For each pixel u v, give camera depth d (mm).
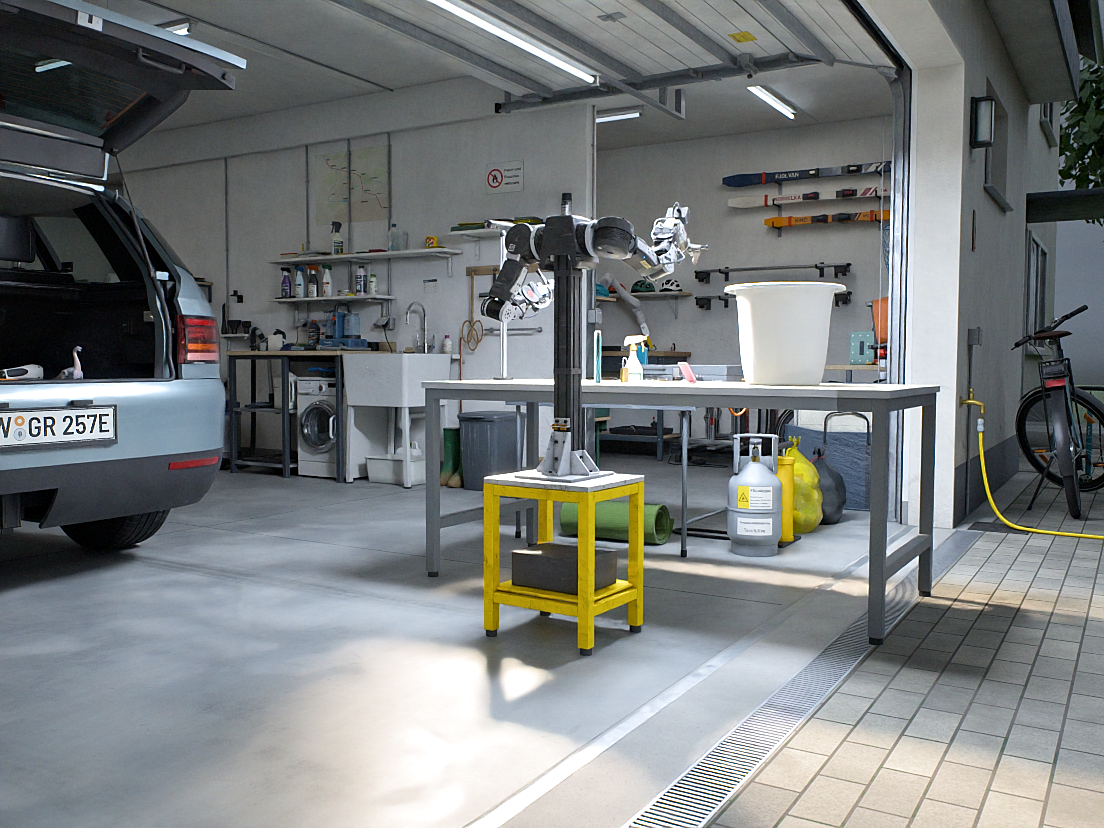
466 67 5311
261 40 5740
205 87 3411
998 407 6173
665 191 8407
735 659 2668
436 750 2037
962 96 4666
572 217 2797
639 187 8533
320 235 7253
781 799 1815
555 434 2879
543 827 1703
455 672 2548
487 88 6355
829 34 4450
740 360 8127
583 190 6091
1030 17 5367
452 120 6512
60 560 3949
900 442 4952
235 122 7579
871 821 1729
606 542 4386
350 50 5919
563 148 6152
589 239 2773
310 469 6753
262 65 6227
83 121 3660
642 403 3168
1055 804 1799
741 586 3536
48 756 1999
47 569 3779
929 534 3371
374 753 2021
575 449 2882
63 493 3208
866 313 7582
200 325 3727
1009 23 5463
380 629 2953
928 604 3283
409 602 3284
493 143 6422
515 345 6405
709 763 1977
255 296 7637
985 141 4824
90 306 4010
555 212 6203
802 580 3637
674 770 1942
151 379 3486
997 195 5593
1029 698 2367
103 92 6870
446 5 3812
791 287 3148
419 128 6726
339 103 7019
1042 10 5260
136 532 4083
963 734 2136
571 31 4725
